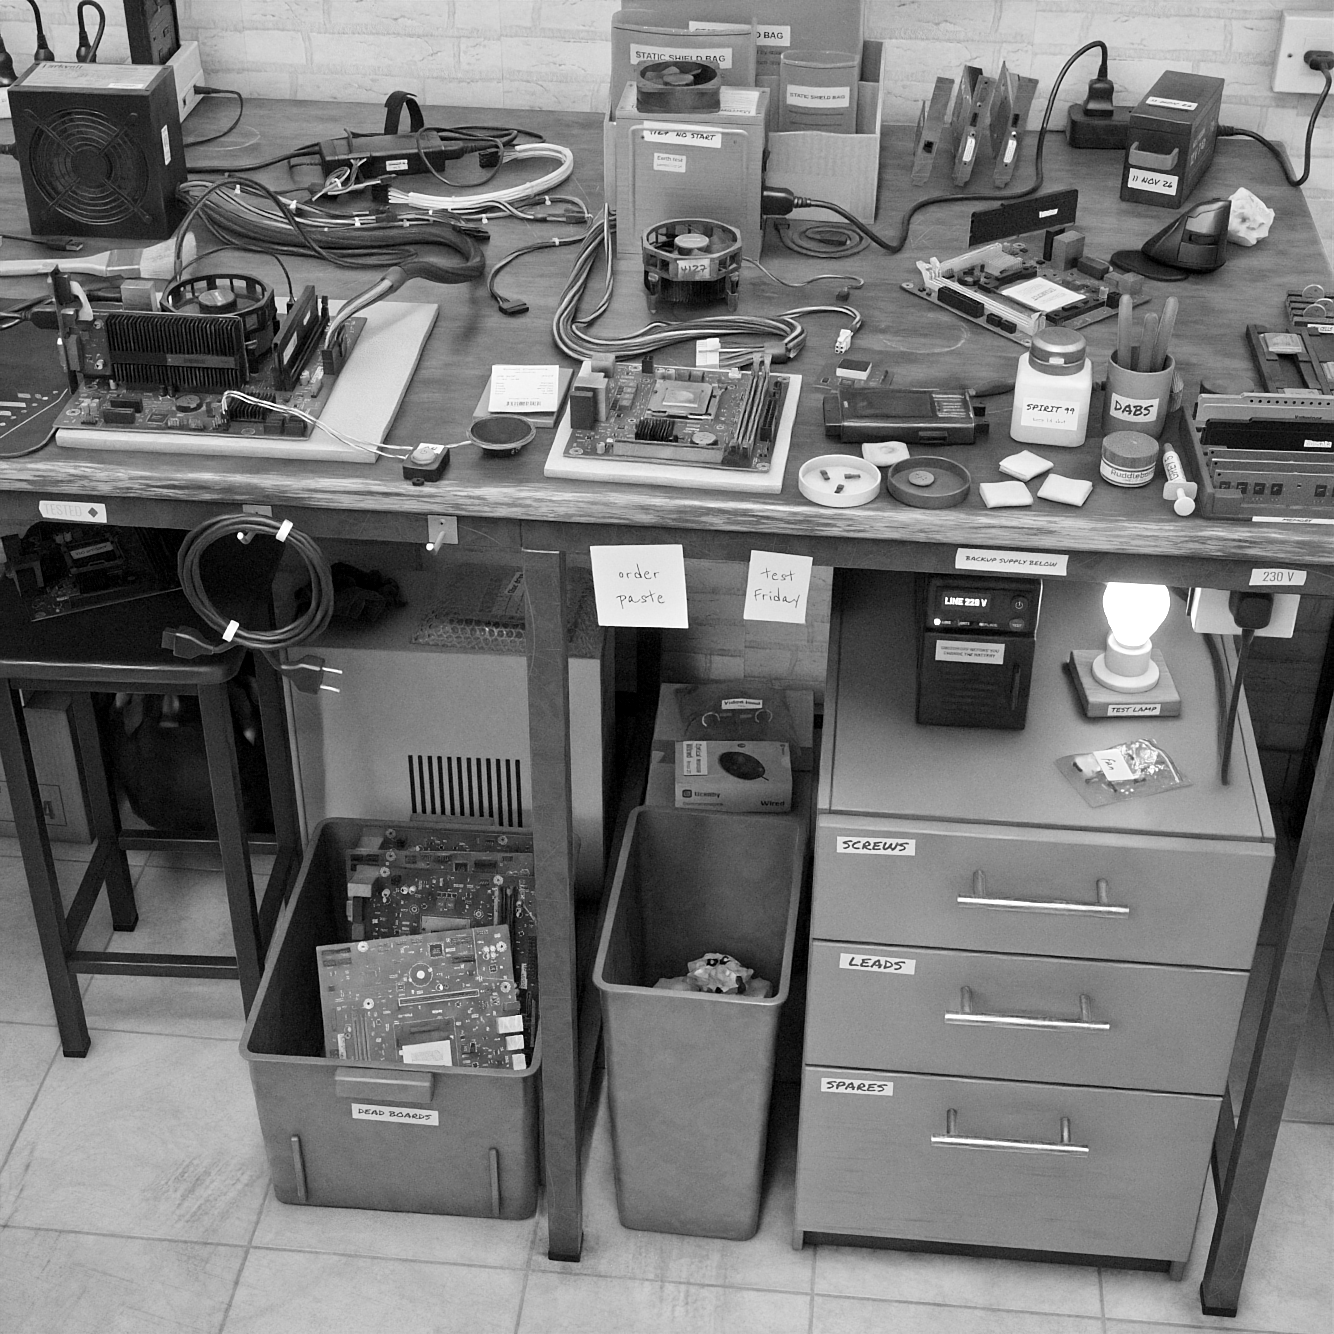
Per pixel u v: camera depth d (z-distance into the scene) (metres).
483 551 2.809
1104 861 1.901
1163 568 1.704
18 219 2.166
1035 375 1.758
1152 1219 2.152
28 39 2.475
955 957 1.982
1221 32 2.337
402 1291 2.212
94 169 2.091
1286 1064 1.989
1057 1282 2.228
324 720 2.576
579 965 2.625
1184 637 2.158
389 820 2.485
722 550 1.735
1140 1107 2.066
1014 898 1.887
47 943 2.388
